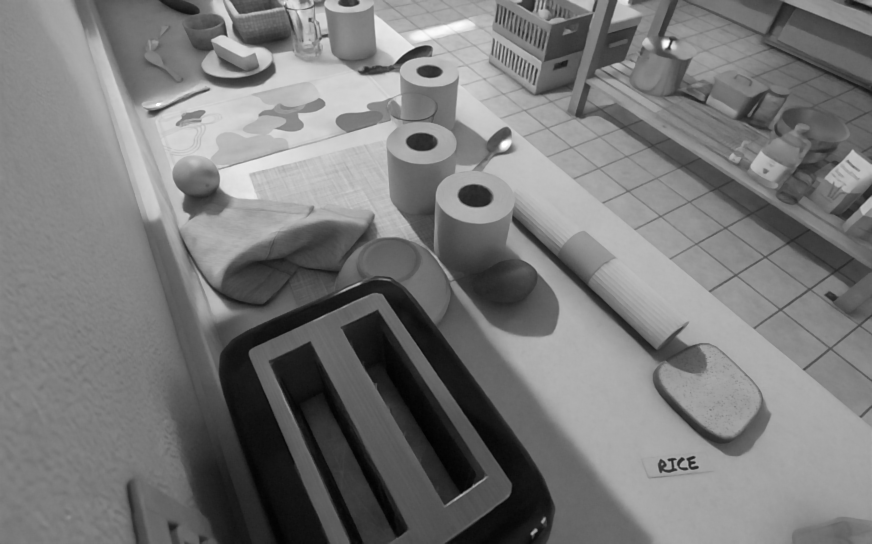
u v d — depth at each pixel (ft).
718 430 1.656
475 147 2.754
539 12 8.785
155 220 1.829
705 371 1.805
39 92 1.185
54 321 0.690
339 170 2.565
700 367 1.816
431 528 0.888
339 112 2.933
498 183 2.031
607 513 1.510
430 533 0.882
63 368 0.651
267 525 1.169
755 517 1.518
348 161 2.618
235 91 3.055
